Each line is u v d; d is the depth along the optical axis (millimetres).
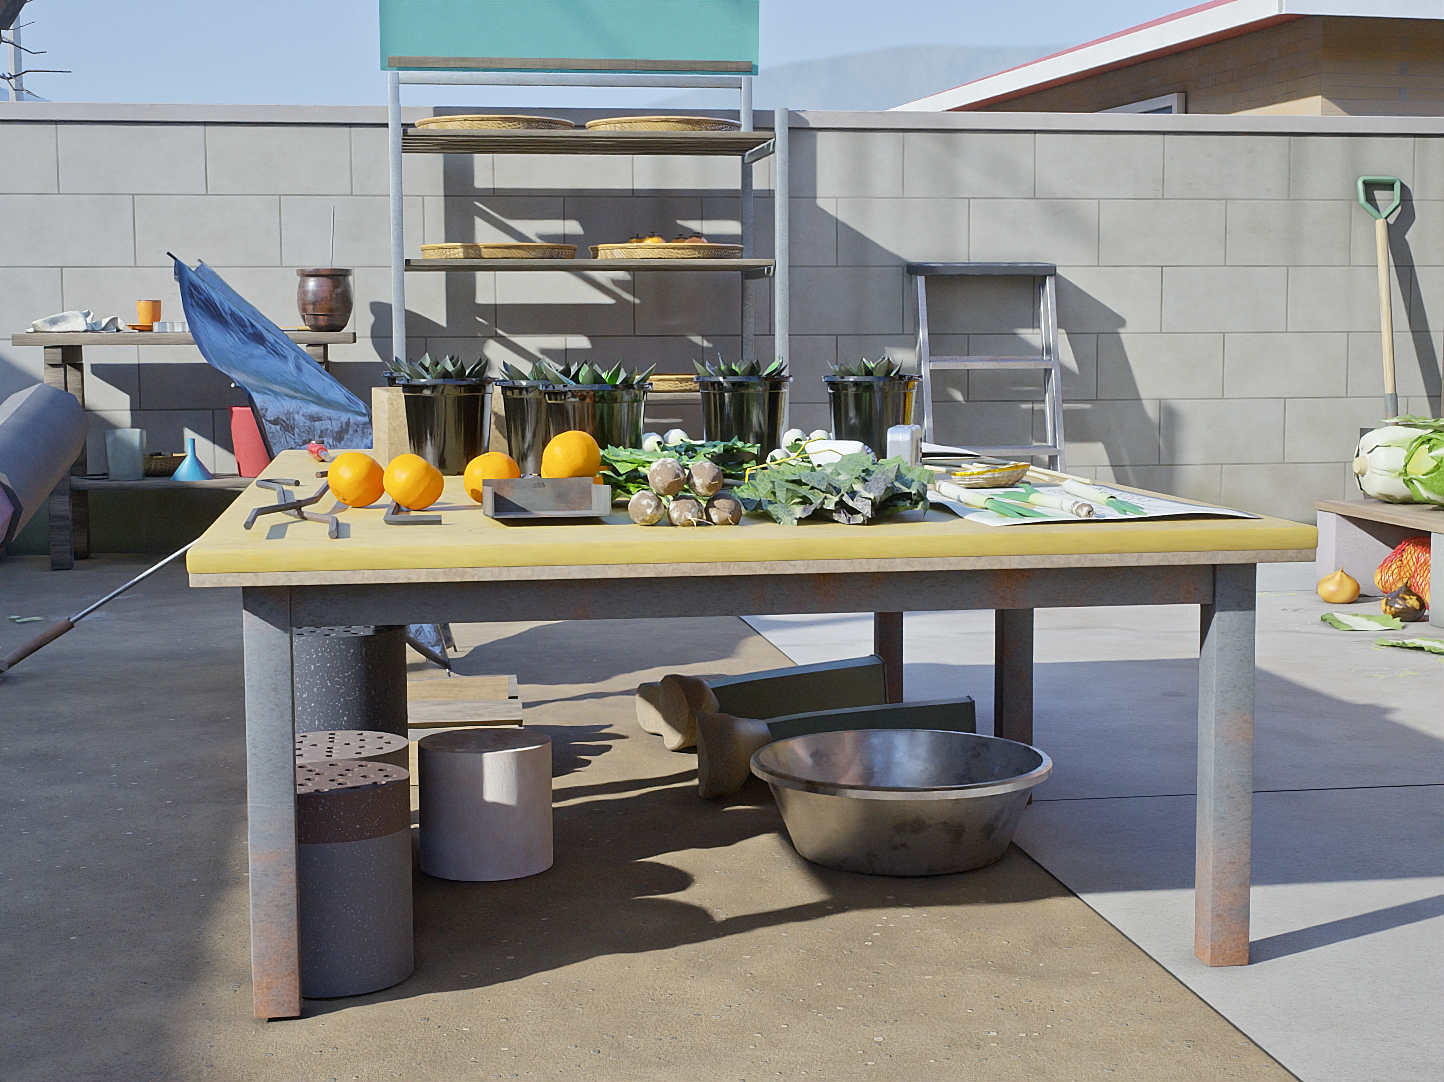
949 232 6090
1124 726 3193
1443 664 3763
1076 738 3102
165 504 5825
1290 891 2254
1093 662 3806
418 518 1967
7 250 5696
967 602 1921
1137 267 6187
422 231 5860
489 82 5751
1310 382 6304
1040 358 6073
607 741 3116
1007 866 2379
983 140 6079
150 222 5746
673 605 1880
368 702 2216
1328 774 2843
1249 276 6242
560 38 5782
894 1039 1808
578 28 5782
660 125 5391
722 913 2197
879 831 2299
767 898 2256
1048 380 6036
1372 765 2900
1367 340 6319
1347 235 6277
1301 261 6263
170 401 5800
